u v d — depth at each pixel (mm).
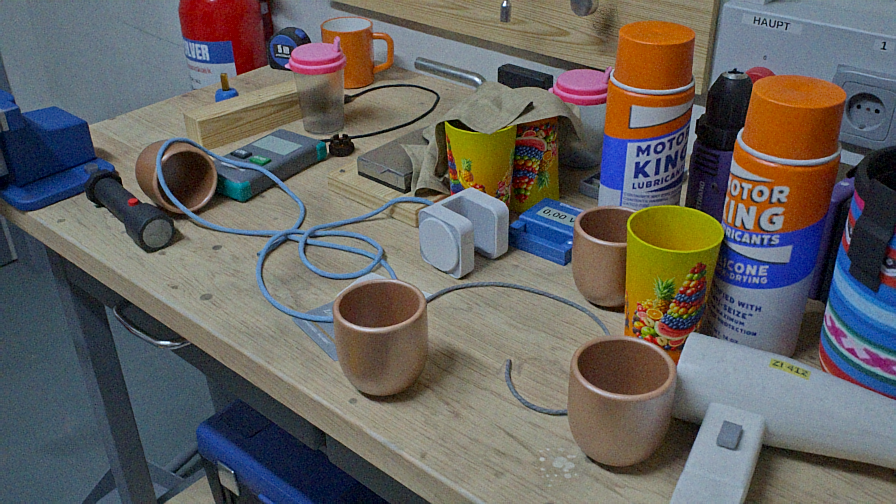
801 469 686
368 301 778
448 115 962
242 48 1565
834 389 665
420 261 953
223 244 989
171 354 2280
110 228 1024
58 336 2353
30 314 2441
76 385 2180
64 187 1083
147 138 1240
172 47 1935
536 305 879
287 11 1619
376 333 708
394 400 761
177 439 2012
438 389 773
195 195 1065
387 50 1378
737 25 995
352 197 1070
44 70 2428
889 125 917
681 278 736
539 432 725
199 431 1426
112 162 1175
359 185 1054
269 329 851
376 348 716
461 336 838
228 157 1117
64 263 1209
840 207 824
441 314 868
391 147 1084
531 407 746
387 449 719
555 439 718
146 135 1248
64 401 2129
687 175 1118
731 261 756
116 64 2138
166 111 1323
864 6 956
